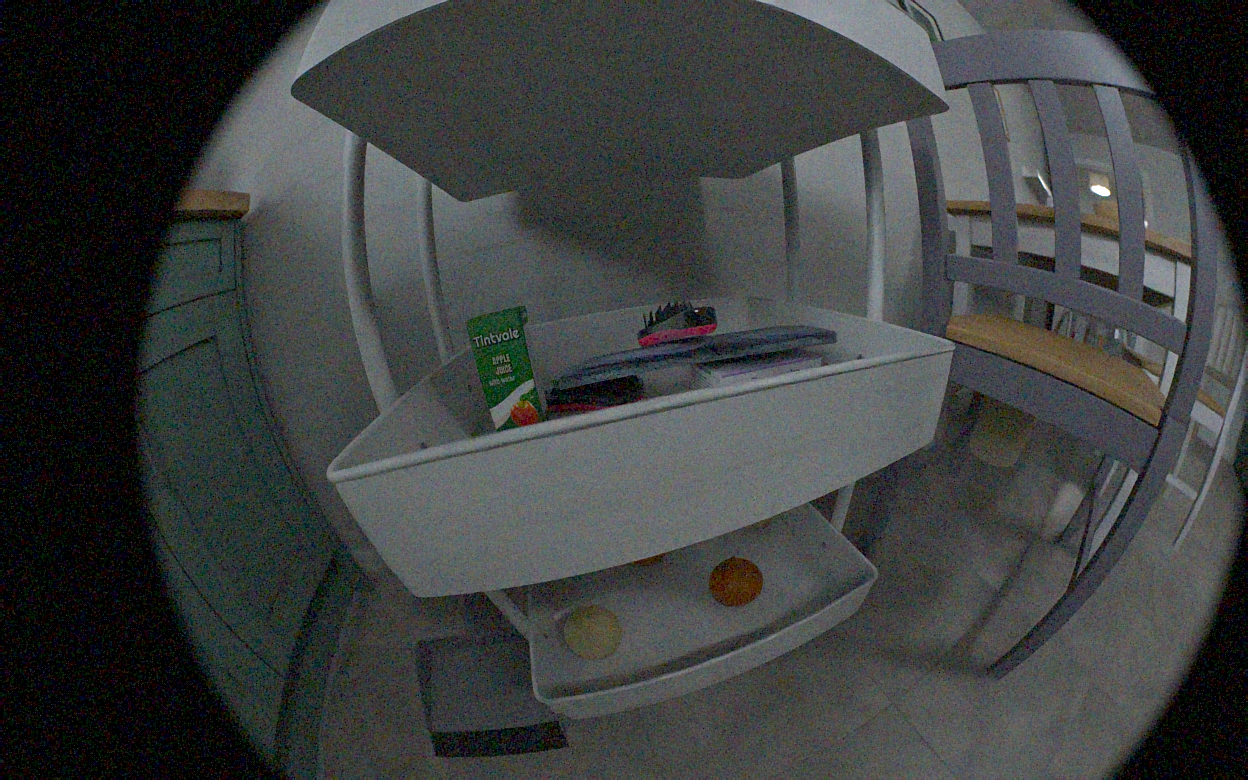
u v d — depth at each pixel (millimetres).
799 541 481
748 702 325
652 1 58
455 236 342
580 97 141
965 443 654
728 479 153
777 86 142
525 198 361
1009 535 476
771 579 420
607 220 420
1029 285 209
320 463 339
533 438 110
